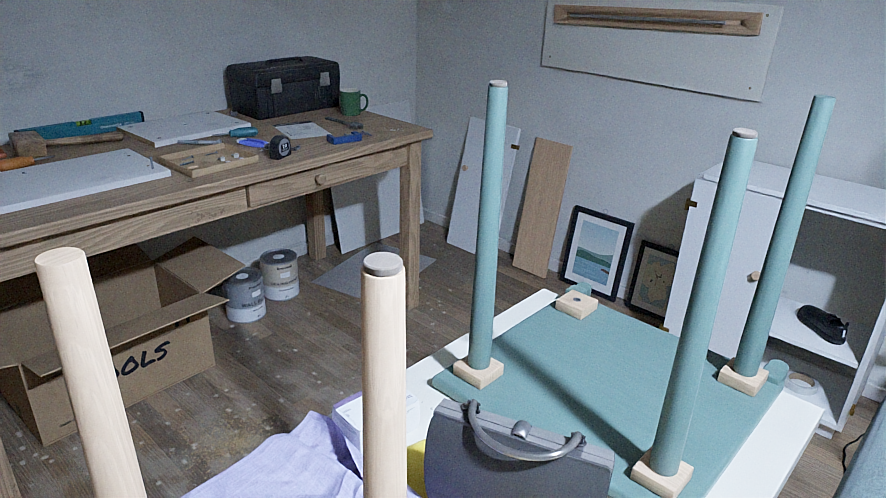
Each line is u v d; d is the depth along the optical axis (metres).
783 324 2.046
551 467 0.665
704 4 2.171
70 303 0.354
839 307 2.183
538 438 0.682
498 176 0.822
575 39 2.544
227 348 2.336
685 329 0.690
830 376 2.170
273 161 1.932
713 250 0.641
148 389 2.064
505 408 0.902
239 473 0.803
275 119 2.387
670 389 0.725
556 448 0.669
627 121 2.518
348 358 2.305
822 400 2.050
